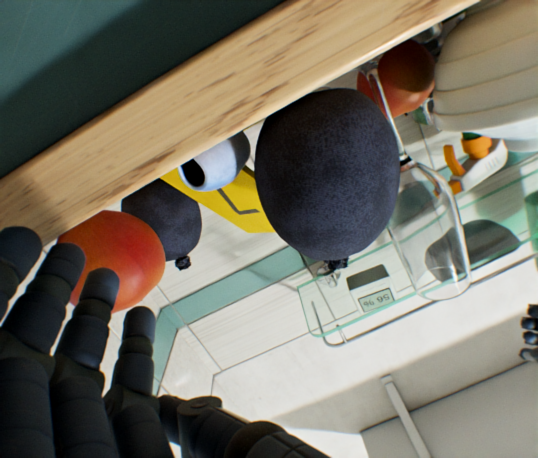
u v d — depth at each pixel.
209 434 0.094
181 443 0.106
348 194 0.140
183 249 0.314
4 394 0.065
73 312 0.114
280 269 0.550
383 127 0.143
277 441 0.077
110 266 0.177
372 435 0.709
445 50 0.196
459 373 0.682
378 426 0.720
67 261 0.106
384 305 0.408
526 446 0.550
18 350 0.079
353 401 0.695
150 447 0.088
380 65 0.261
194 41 0.104
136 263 0.185
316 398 0.685
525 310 0.626
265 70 0.094
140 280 0.188
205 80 0.095
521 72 0.158
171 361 0.519
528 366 0.667
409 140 0.479
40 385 0.074
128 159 0.102
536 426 0.568
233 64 0.093
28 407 0.065
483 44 0.168
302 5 0.089
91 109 0.110
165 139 0.100
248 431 0.086
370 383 0.677
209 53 0.092
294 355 0.636
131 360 0.116
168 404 0.119
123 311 0.465
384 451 0.668
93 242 0.178
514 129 0.184
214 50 0.092
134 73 0.107
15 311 0.087
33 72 0.105
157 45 0.104
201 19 0.102
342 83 0.444
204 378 0.592
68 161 0.101
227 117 0.099
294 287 0.565
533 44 0.151
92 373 0.101
